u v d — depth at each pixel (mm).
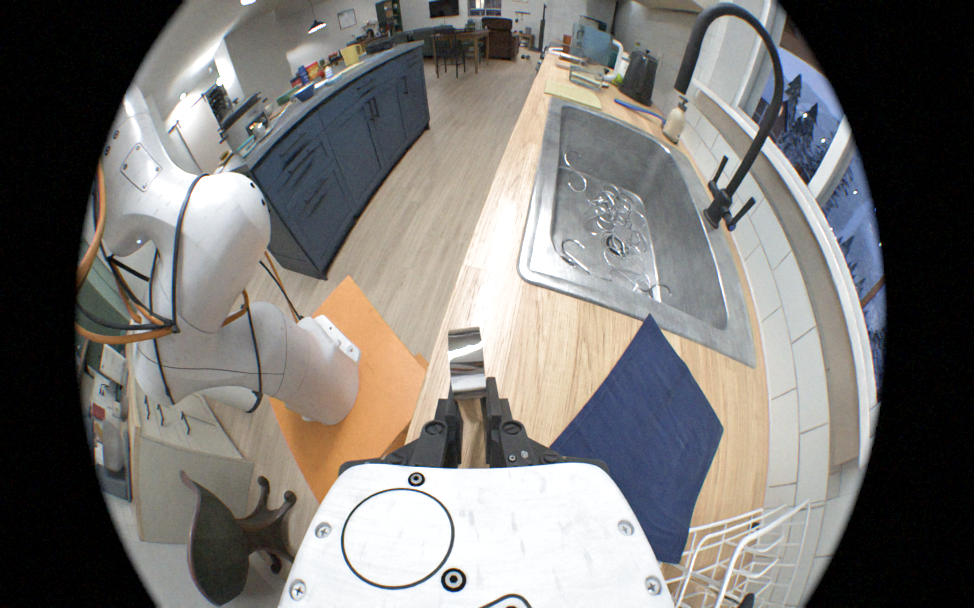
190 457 425
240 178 121
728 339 245
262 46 1209
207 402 1008
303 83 1064
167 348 75
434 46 2792
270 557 632
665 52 506
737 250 332
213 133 1897
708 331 252
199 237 91
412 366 432
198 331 110
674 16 313
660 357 241
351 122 1129
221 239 112
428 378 240
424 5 4192
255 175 645
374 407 401
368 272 1414
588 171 678
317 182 1056
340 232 1395
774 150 177
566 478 64
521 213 328
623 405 222
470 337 85
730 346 240
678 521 152
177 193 62
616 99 594
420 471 68
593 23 1129
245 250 141
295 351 260
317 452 361
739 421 196
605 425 216
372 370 428
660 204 539
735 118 226
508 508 54
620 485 190
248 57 1103
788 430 126
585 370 240
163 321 67
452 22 4767
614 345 250
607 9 1016
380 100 1287
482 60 3751
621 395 227
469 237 1503
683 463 189
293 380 259
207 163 2085
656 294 511
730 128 279
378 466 68
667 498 176
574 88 608
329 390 340
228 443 808
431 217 1583
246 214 129
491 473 69
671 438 203
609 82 751
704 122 397
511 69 3364
